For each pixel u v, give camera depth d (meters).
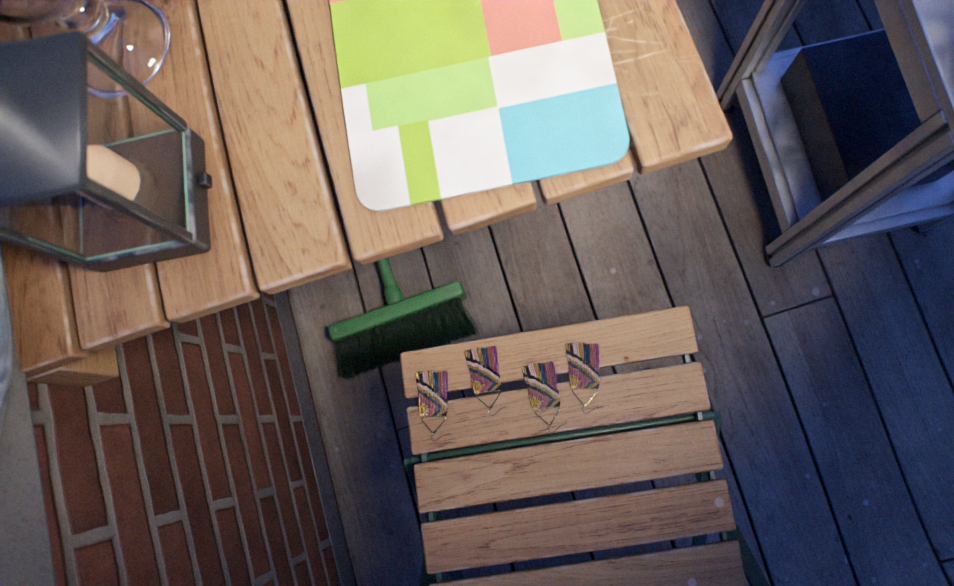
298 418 1.135
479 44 0.506
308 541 1.018
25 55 0.345
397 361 1.224
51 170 0.342
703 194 1.224
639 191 1.237
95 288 0.505
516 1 0.510
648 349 0.726
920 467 1.101
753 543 1.107
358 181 0.496
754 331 1.170
